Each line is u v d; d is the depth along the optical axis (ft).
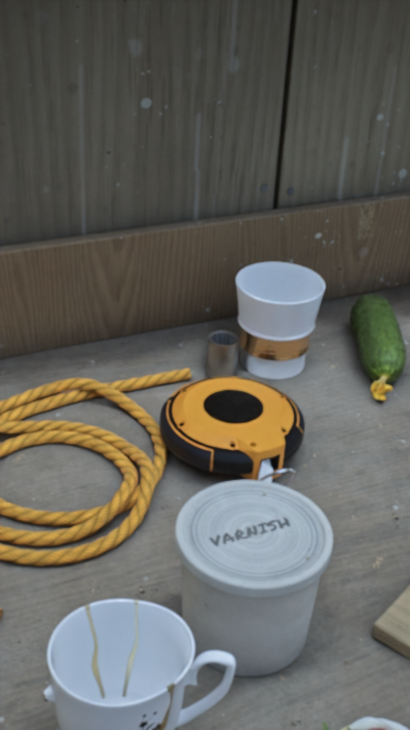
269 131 3.331
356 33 3.277
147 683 2.052
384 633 2.286
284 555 2.099
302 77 3.276
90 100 2.999
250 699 2.148
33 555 2.437
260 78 3.211
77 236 3.197
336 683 2.199
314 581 2.115
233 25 3.073
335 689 2.185
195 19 3.009
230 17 3.055
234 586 2.012
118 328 3.403
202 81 3.127
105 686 2.063
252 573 2.047
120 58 2.971
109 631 2.006
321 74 3.302
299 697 2.161
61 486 2.725
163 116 3.133
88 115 3.022
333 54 3.281
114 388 3.107
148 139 3.152
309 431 3.017
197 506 2.220
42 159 3.032
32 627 2.286
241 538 2.137
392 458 2.925
